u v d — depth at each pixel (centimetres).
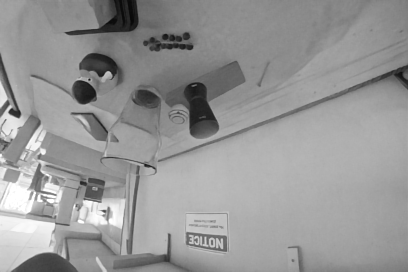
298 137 35.9
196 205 50.9
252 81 24.1
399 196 15.7
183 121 25.7
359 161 23.2
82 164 75.9
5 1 8.9
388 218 15.9
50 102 27.0
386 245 14.5
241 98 28.1
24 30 12.5
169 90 26.5
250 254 31.7
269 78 23.1
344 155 26.0
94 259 60.3
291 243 26.7
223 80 23.2
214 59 20.6
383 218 16.5
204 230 44.1
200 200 50.6
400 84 19.8
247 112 32.0
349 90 25.0
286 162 35.9
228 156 50.1
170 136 42.6
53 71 19.8
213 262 37.0
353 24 12.3
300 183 31.3
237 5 13.4
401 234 13.5
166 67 21.9
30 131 30.3
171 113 24.4
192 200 53.1
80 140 46.1
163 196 65.5
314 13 12.6
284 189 33.5
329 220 23.5
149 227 63.7
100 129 37.4
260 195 37.3
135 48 18.5
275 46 17.7
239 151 47.9
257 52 19.0
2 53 14.3
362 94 26.1
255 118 33.9
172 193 62.1
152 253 55.3
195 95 21.7
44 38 14.3
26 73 18.9
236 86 24.6
